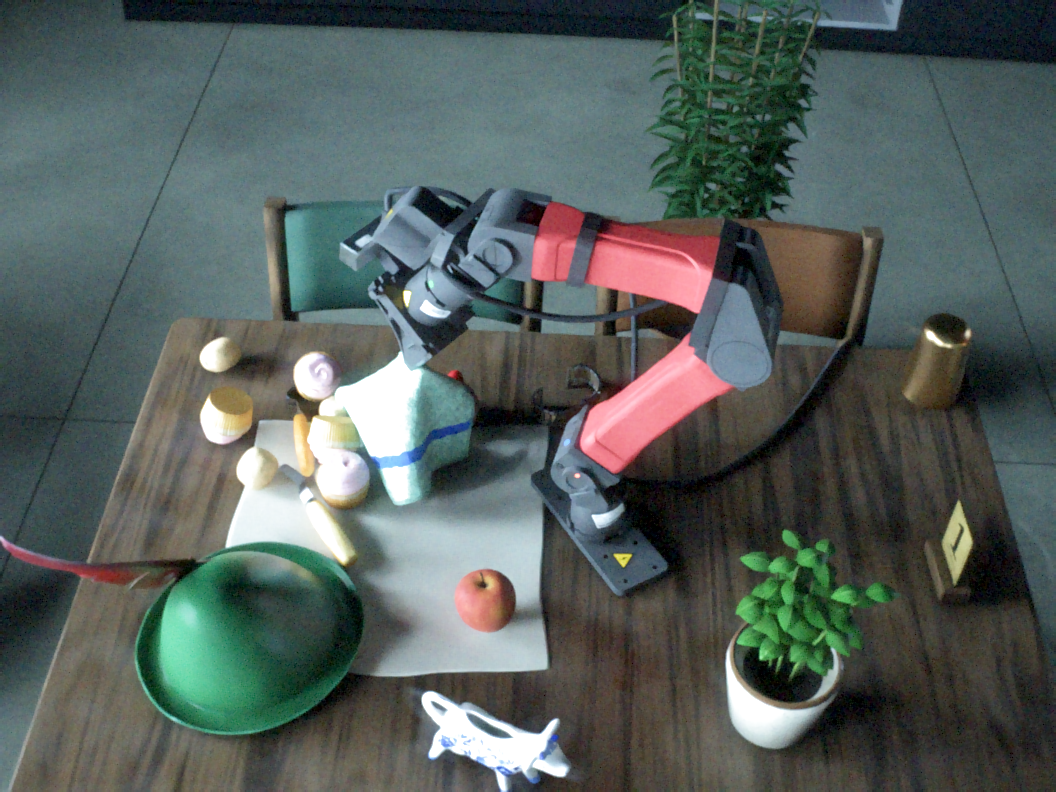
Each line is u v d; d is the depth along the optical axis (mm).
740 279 1162
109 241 3066
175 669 1291
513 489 1537
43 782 1238
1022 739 1308
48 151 3336
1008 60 3847
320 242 1781
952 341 1591
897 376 1702
